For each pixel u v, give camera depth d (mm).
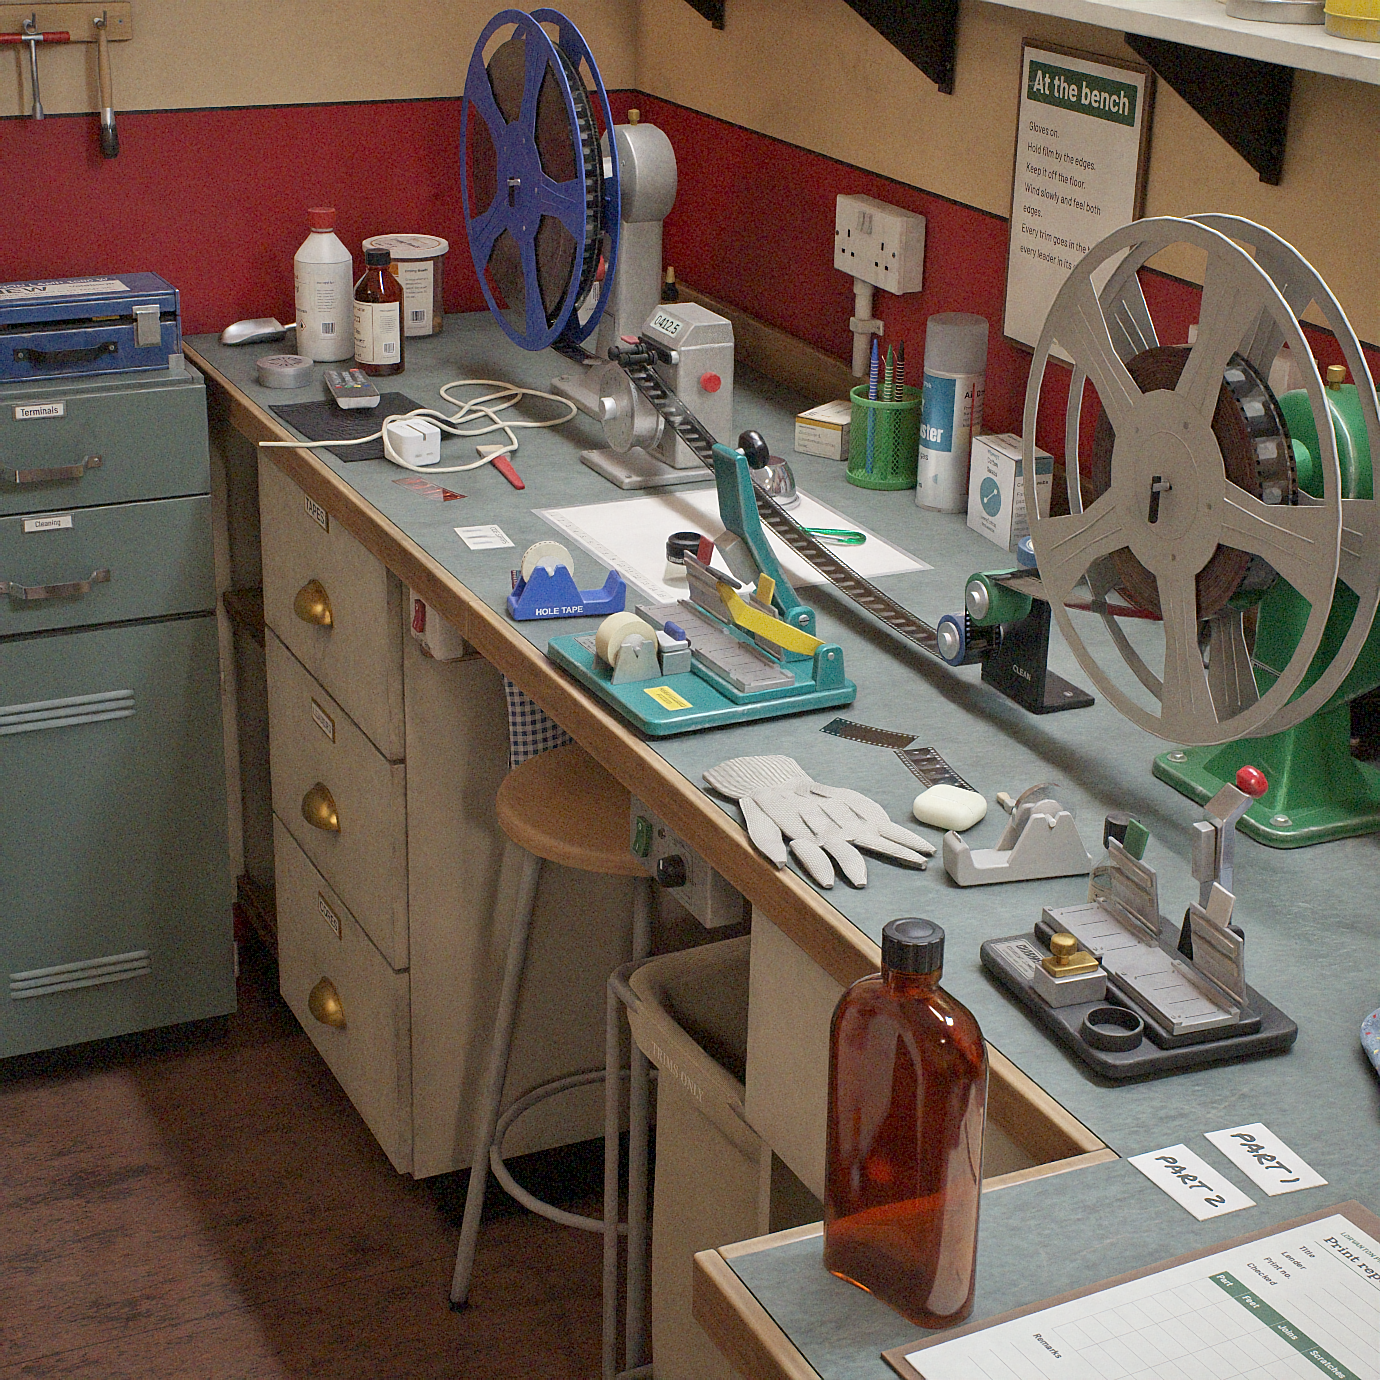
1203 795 1941
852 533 2549
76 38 3070
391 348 3086
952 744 2050
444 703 2714
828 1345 1299
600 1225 2599
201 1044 3352
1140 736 2076
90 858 3144
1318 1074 1569
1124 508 1864
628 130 2882
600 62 3391
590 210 2743
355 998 2972
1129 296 1891
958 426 2600
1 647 2999
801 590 2395
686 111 3290
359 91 3261
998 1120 1573
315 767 2990
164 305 2997
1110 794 1964
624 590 2310
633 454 2767
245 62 3185
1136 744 2060
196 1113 3191
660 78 3348
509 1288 2858
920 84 2750
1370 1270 1366
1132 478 1850
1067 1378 1272
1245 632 2315
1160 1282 1351
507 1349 2753
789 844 1850
